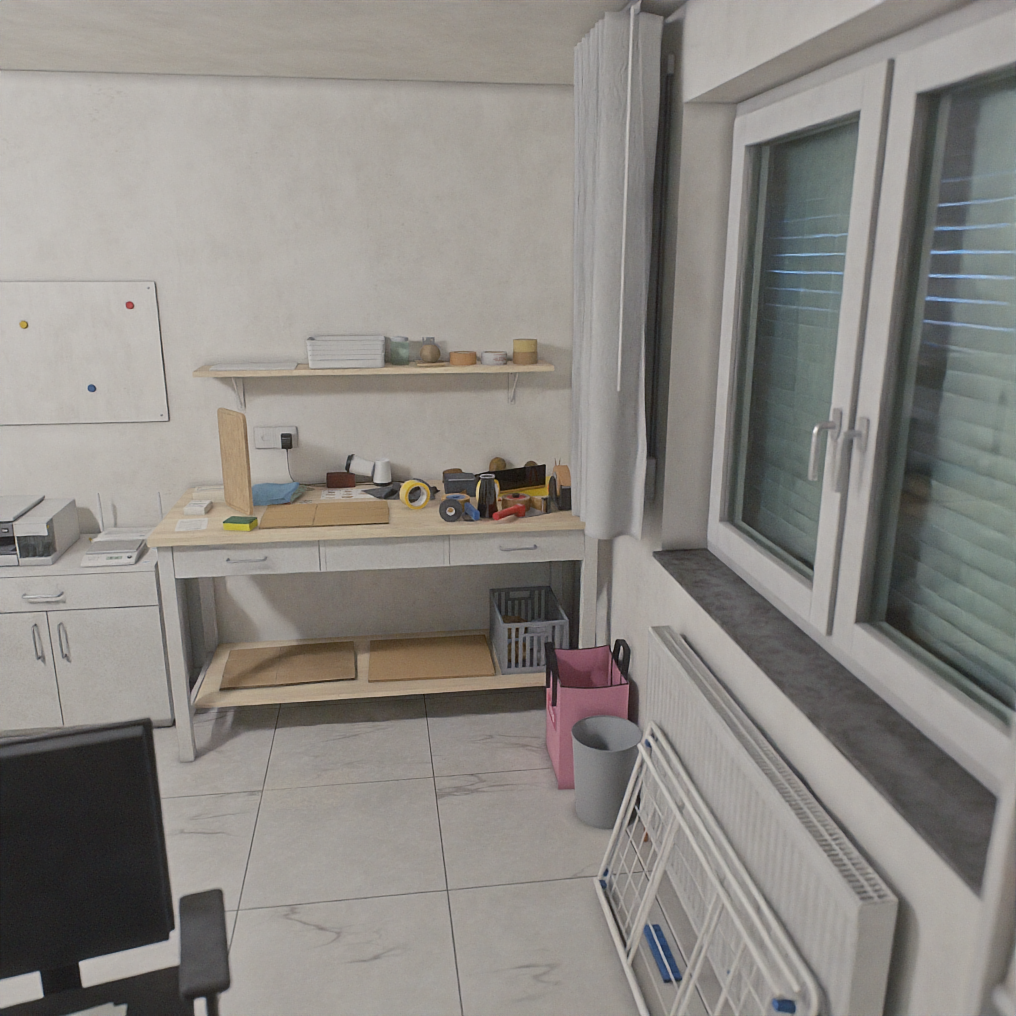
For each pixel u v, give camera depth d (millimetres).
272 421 3664
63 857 1593
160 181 3365
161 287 3466
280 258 3498
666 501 2712
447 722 3556
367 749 3360
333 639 3876
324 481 3761
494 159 3510
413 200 3509
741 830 1958
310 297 3553
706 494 2725
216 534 3044
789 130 2087
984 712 1513
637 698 3078
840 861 1579
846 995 1518
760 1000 1885
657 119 2419
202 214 3416
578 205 2710
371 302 3591
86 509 3654
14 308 3402
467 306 3649
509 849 2788
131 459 3626
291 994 2236
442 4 2380
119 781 1597
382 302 3597
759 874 1858
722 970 2089
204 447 3654
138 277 3445
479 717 3595
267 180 3416
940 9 1517
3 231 3336
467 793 3081
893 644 1782
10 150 3268
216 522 3184
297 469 3731
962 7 1500
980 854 1338
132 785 1606
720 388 2566
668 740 2431
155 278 3454
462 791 3093
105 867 1625
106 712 3411
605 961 2342
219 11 2446
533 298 3677
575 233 2839
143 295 3453
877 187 1752
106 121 3286
